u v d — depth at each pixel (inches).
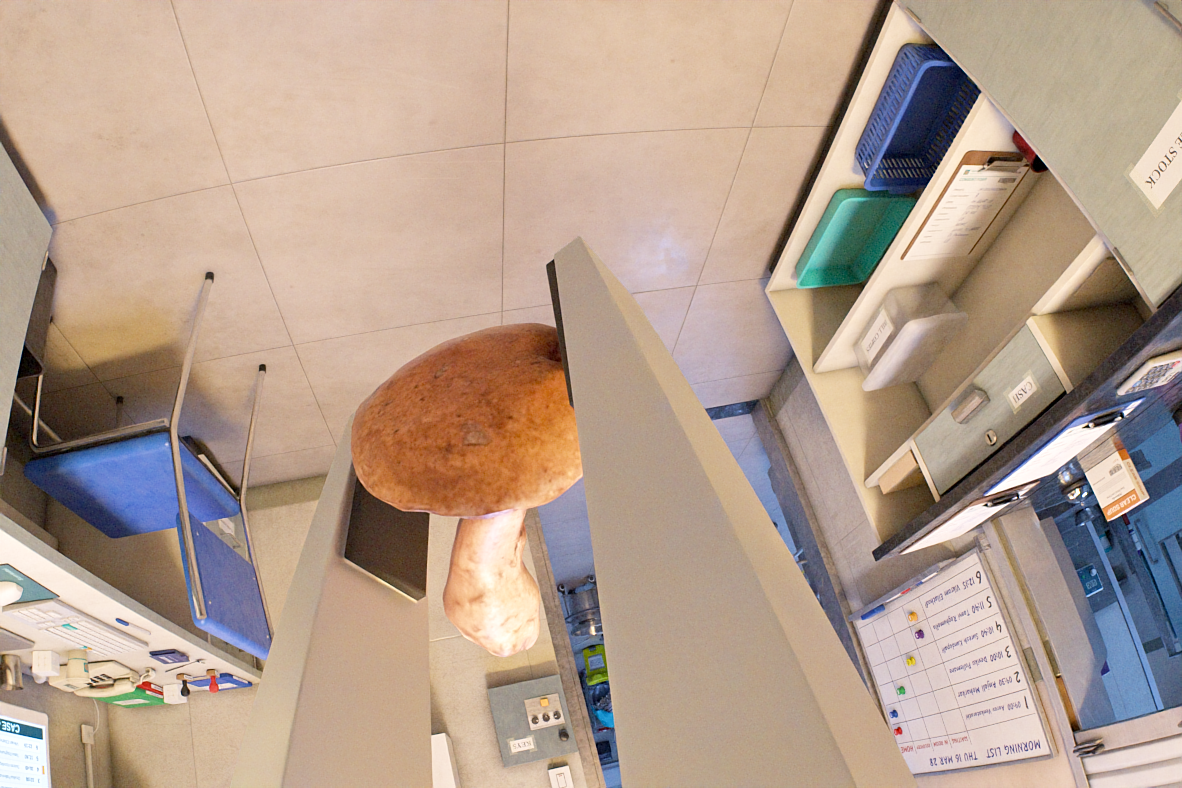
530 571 96.20
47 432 67.72
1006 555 62.87
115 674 66.13
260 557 94.02
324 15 42.72
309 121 50.19
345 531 3.52
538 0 45.77
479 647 90.41
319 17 42.74
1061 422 39.47
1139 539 139.78
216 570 52.22
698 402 3.18
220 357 72.12
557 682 85.62
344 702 2.87
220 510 64.40
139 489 57.23
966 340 64.71
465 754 83.28
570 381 2.97
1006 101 38.16
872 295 62.00
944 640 73.81
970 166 47.67
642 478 2.16
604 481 2.27
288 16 41.96
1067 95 33.10
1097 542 103.05
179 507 49.61
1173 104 25.95
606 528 2.12
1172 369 34.76
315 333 72.97
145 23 38.72
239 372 75.28
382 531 3.65
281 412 84.34
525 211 64.93
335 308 70.34
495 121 54.86
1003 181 50.00
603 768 335.05
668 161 63.05
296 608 3.20
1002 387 45.61
